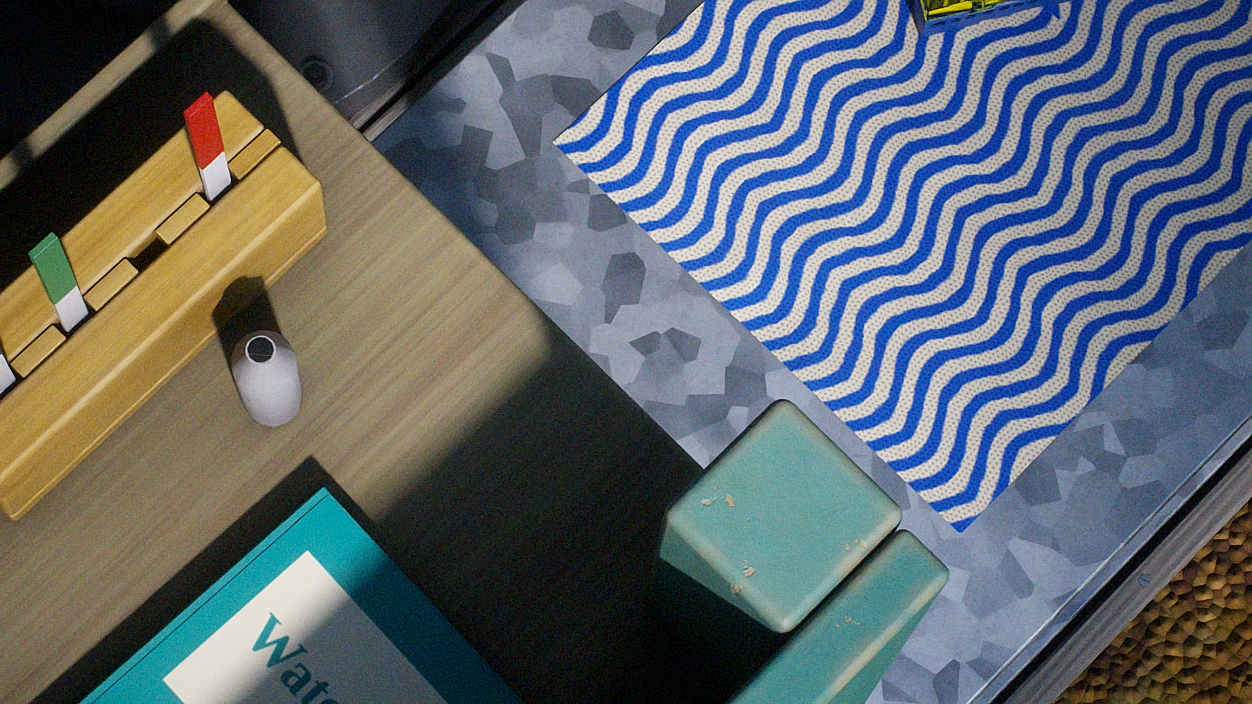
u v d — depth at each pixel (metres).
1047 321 1.558
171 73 0.979
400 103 2.500
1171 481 1.541
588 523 0.948
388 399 0.956
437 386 0.957
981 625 1.521
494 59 1.586
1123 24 1.597
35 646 0.935
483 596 0.941
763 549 0.824
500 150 1.574
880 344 1.553
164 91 0.978
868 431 1.542
